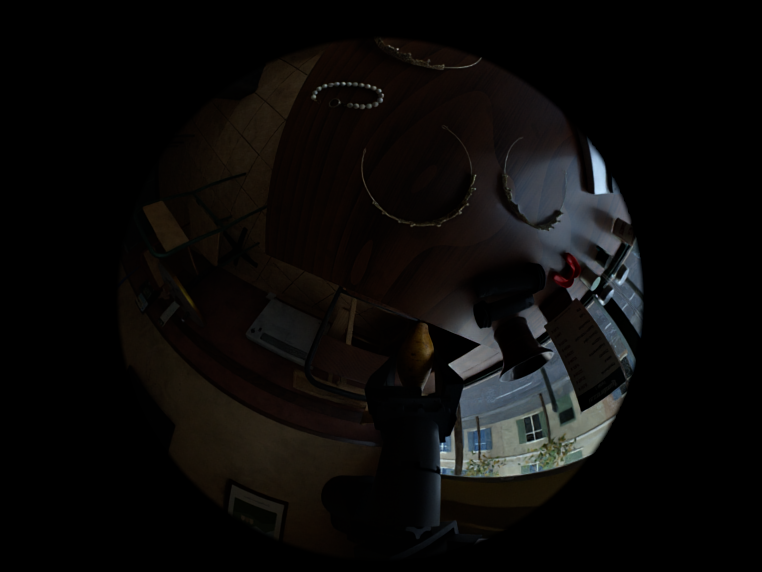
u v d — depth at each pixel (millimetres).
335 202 167
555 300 194
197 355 589
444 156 116
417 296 252
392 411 126
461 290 232
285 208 173
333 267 234
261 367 857
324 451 668
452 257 198
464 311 261
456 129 89
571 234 116
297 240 207
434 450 87
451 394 135
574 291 177
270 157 567
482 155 103
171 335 484
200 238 351
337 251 215
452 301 250
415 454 81
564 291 175
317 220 185
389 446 97
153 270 350
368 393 150
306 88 55
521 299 195
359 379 496
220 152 427
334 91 65
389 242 198
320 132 105
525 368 234
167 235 194
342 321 1005
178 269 756
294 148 116
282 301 1309
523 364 240
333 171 140
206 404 449
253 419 596
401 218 174
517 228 148
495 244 172
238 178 624
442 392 144
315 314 1395
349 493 63
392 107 82
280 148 113
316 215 180
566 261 141
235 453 364
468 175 124
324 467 582
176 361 434
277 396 779
